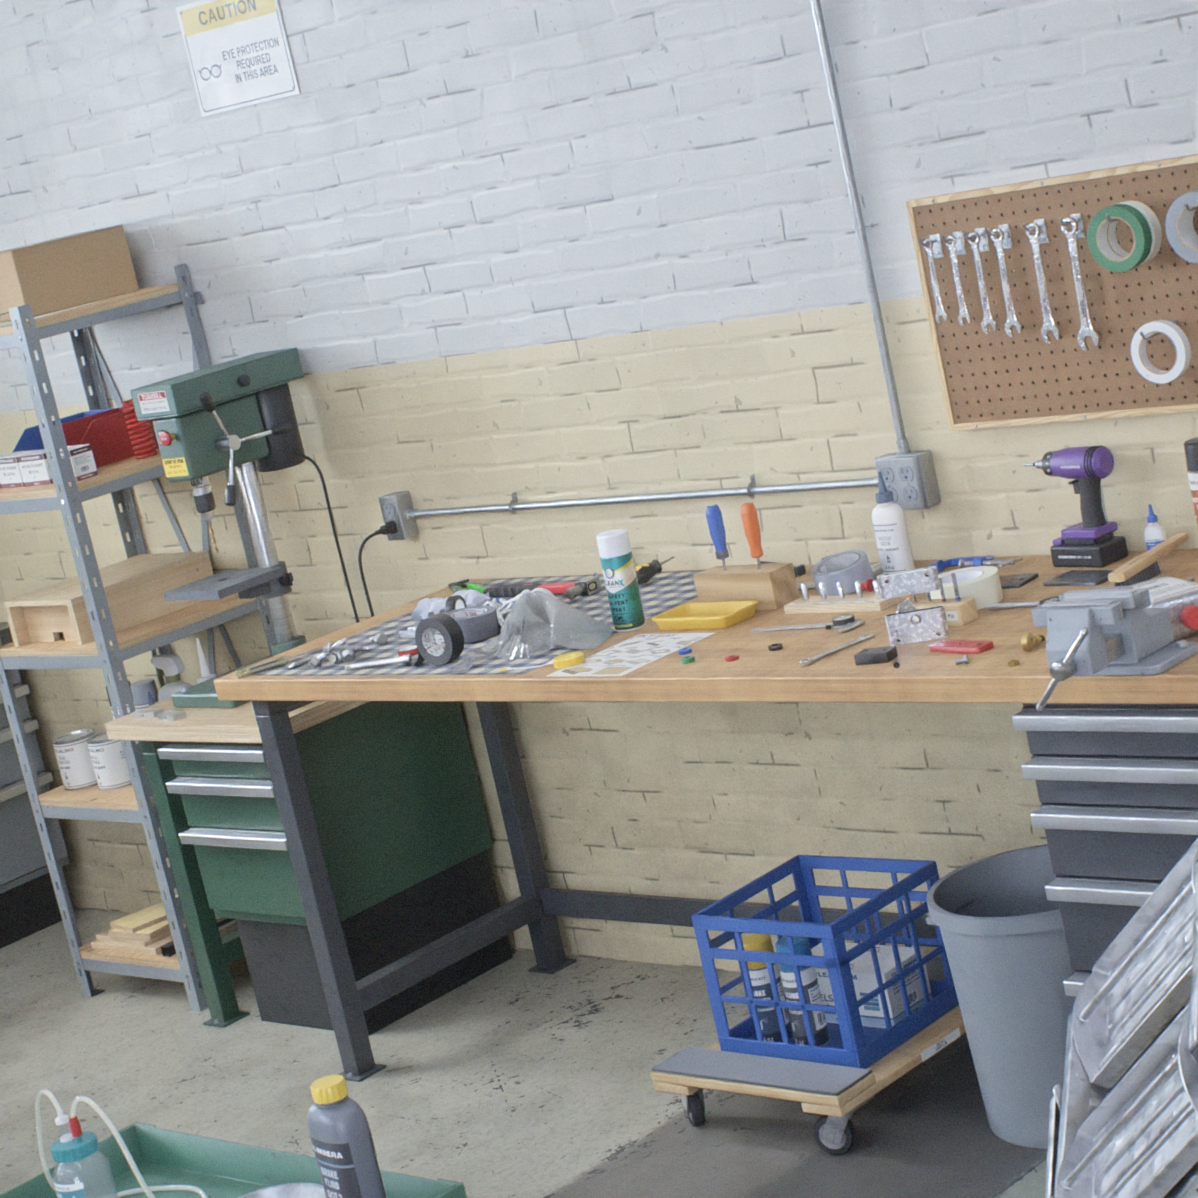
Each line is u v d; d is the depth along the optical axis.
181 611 6.520
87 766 6.625
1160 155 4.592
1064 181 4.702
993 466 5.017
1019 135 4.769
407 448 6.100
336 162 5.983
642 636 5.060
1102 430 4.832
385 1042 5.922
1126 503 4.843
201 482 6.067
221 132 6.215
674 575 5.581
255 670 5.531
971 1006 4.657
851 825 5.520
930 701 4.299
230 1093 5.820
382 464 6.174
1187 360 4.585
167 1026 6.370
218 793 5.943
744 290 5.298
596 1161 5.018
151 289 6.390
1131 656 4.031
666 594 5.402
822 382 5.233
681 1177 4.862
